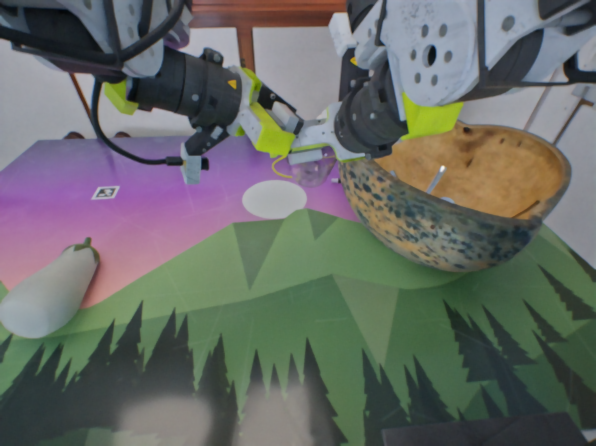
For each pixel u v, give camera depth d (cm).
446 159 60.6
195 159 33.8
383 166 61.2
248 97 30.5
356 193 49.2
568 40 16.4
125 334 41.2
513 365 38.4
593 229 93.1
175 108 29.1
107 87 26.0
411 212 40.5
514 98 98.6
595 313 44.1
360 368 37.9
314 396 35.5
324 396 35.5
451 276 49.0
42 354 39.2
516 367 38.2
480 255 38.6
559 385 36.7
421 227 40.6
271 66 86.1
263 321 42.7
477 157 58.2
